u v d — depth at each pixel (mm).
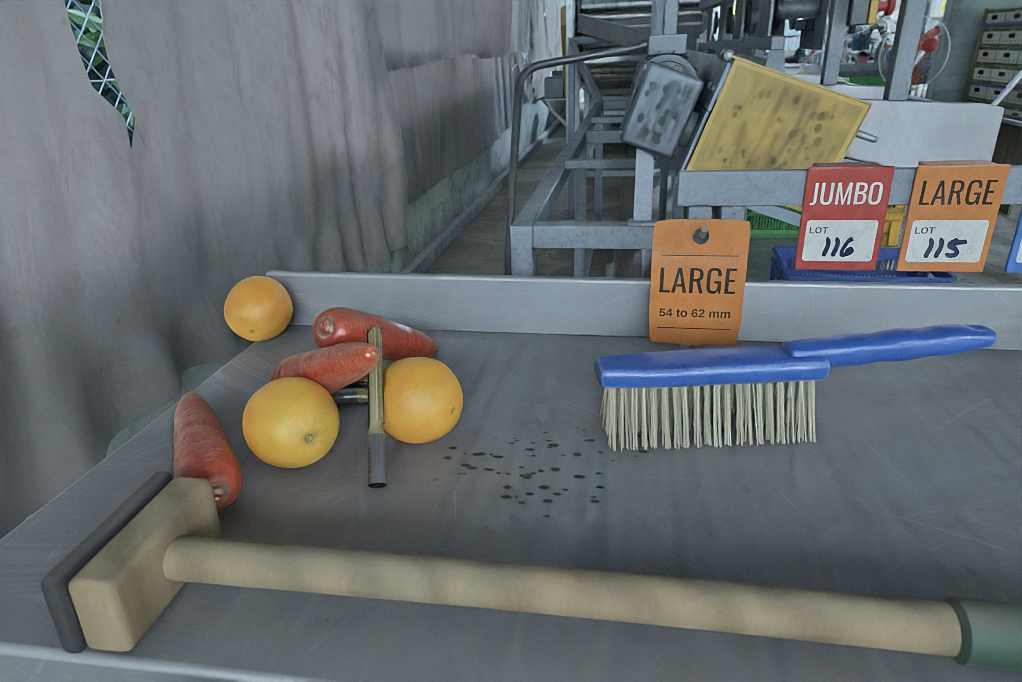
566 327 691
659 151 1148
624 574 340
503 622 353
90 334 1374
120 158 1383
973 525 410
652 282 611
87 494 472
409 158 3356
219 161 1790
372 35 2725
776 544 400
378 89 2796
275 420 457
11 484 1268
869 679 316
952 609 317
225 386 617
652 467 475
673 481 460
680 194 605
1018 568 378
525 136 7202
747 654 330
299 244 2239
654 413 496
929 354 490
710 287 604
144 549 350
